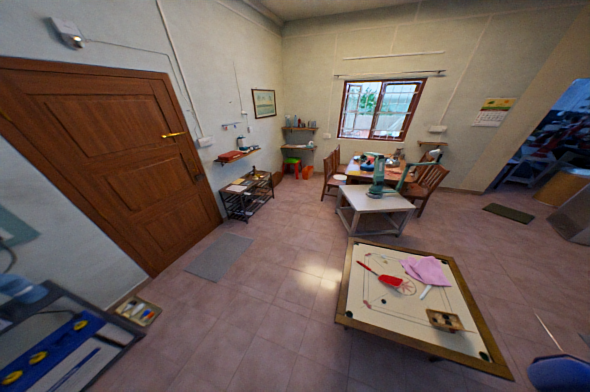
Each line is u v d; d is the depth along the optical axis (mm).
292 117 3321
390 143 3025
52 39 883
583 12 1745
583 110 3839
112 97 1140
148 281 1627
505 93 2239
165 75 1374
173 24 1343
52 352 906
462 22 2024
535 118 2281
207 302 1488
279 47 2672
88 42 972
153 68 1292
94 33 1002
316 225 2360
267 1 2006
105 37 1043
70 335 971
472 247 1999
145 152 1374
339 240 2112
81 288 1208
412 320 1000
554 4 1771
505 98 2258
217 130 1961
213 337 1271
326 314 1398
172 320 1370
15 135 852
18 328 997
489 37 2023
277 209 2701
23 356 893
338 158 3214
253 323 1347
